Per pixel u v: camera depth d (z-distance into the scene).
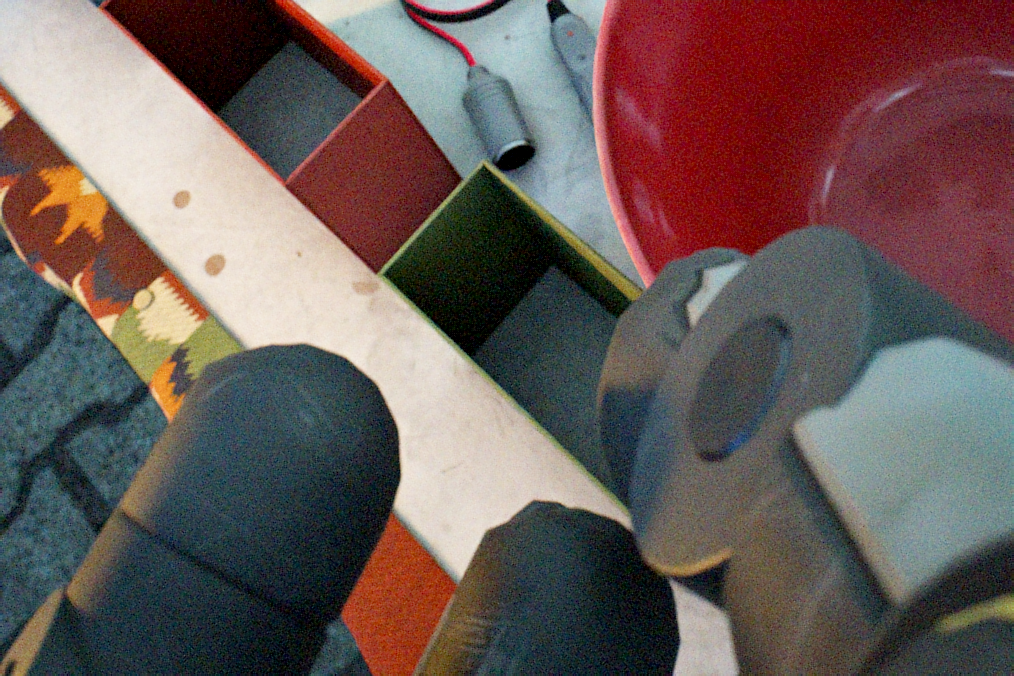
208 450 0.103
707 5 0.524
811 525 0.070
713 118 0.531
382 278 0.481
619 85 0.466
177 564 0.099
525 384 0.561
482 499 0.540
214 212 0.644
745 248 0.523
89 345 1.469
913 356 0.076
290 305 0.607
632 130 0.468
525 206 0.501
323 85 0.668
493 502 0.538
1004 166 0.555
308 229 0.626
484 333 0.570
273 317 0.606
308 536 0.102
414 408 0.567
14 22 0.742
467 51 0.642
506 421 0.555
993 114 0.569
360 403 0.108
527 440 0.548
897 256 0.545
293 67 0.678
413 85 0.655
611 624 0.109
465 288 0.536
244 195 0.645
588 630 0.108
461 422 0.559
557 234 0.495
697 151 0.517
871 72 0.581
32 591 1.336
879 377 0.075
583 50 0.621
